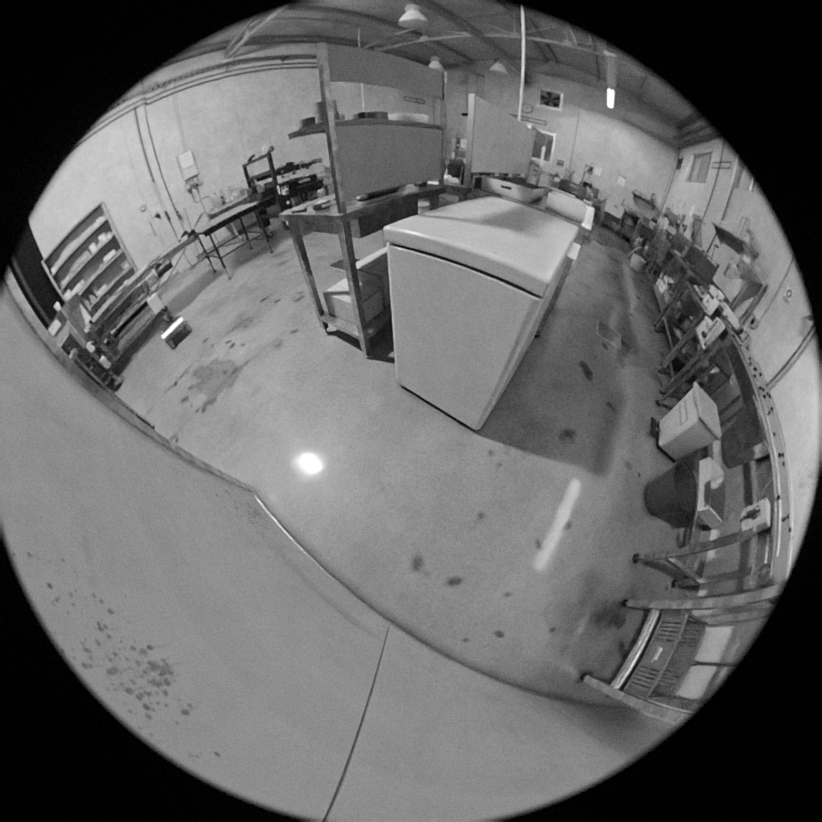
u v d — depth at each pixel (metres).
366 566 0.896
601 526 0.900
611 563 0.791
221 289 2.169
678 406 0.940
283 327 1.670
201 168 1.878
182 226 2.387
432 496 1.047
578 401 1.276
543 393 1.310
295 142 2.789
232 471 1.107
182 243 1.587
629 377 1.374
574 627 0.661
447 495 1.047
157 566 0.205
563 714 0.290
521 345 0.667
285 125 2.308
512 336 0.651
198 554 0.332
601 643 0.571
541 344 1.518
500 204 0.854
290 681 0.203
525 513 0.982
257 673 0.177
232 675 0.142
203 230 1.645
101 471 0.205
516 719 0.274
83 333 0.935
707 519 0.621
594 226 3.929
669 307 1.437
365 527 0.983
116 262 1.600
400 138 0.611
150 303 1.575
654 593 0.626
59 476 0.095
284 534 0.888
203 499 0.539
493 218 0.698
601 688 0.331
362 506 1.031
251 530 0.659
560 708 0.343
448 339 0.836
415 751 0.128
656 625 0.387
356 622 0.587
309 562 0.817
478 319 0.688
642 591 0.659
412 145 0.674
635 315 1.827
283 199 2.094
